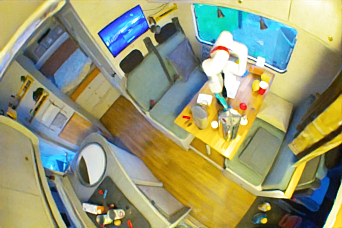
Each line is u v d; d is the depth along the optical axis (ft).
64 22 3.653
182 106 5.187
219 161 5.408
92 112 7.782
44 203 1.332
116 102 8.738
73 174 3.694
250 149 3.786
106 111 8.634
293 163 2.480
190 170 5.878
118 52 3.663
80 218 2.696
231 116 2.745
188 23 4.546
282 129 3.719
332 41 1.140
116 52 3.613
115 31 3.205
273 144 3.610
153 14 3.897
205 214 4.907
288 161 2.660
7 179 0.890
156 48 4.690
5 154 1.112
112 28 3.085
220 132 3.044
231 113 2.800
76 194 3.357
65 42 7.427
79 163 3.875
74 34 4.176
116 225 2.726
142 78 4.679
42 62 6.739
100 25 2.945
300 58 2.669
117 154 4.116
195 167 5.885
